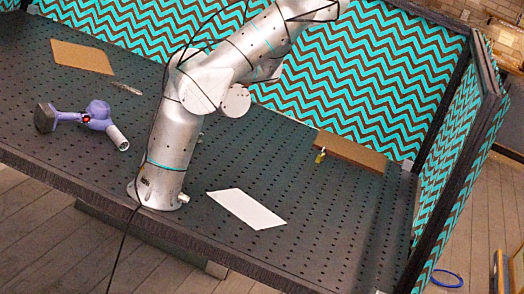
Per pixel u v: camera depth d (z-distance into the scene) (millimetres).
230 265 2097
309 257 2213
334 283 2120
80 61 3078
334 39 3217
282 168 2774
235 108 2270
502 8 7943
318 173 2851
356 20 3177
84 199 2153
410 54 3154
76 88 2800
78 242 3579
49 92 2676
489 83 1963
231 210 2321
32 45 3071
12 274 3157
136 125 2674
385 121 3250
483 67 2176
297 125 3283
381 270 2291
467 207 5914
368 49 3202
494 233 5592
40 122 2354
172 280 3568
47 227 3599
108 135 2459
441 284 4438
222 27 3327
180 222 2143
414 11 3058
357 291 2121
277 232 2292
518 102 7544
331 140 3205
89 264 3444
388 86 3213
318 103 3302
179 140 2112
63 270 3325
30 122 2395
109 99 2812
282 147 2973
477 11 8027
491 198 6337
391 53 3181
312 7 1997
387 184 2999
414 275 2011
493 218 5891
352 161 3075
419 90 3195
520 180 7170
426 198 2651
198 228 2147
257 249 2152
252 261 2086
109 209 2142
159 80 3205
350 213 2610
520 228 5899
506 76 7566
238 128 2999
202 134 2730
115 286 3358
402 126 3254
